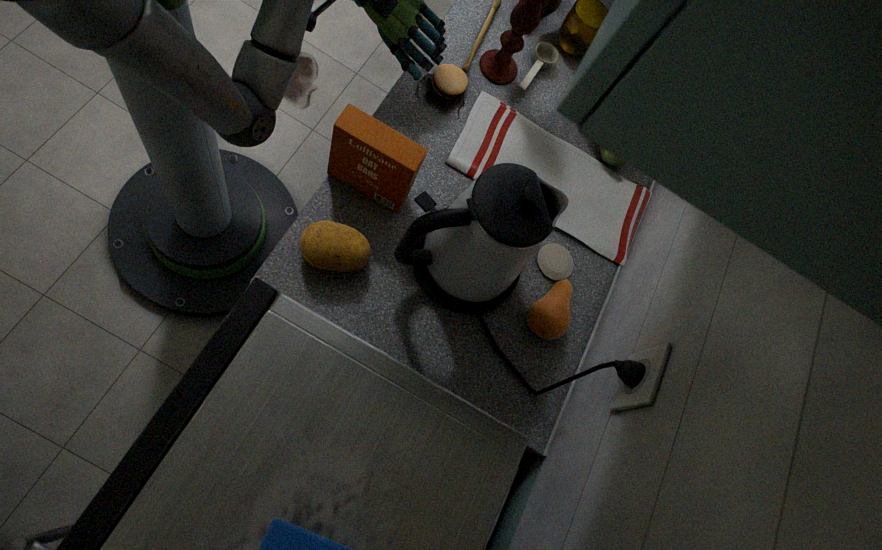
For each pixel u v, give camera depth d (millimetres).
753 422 481
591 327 930
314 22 891
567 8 1152
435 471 581
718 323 612
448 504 575
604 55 308
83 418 1462
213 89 718
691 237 792
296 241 837
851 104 265
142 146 1732
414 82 988
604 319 922
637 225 1016
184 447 525
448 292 840
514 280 895
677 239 832
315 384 576
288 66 804
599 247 977
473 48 1035
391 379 599
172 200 1363
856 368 415
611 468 649
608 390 767
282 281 812
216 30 1931
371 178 835
